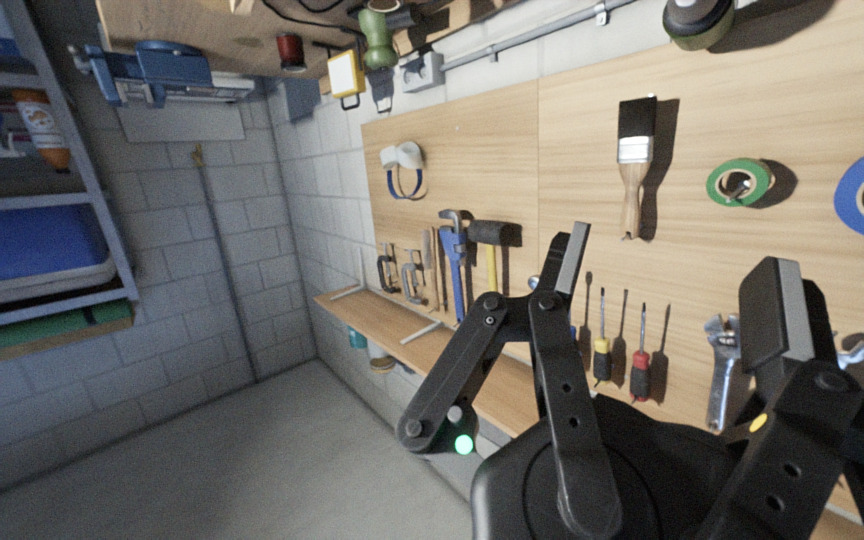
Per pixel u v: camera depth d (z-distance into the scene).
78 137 1.312
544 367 0.102
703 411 0.598
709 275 0.543
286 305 2.367
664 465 0.088
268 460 1.688
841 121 0.413
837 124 0.415
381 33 0.816
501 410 0.787
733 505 0.077
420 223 1.107
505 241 0.781
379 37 0.818
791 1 0.447
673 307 0.594
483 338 0.116
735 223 0.504
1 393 1.622
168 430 1.952
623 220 0.577
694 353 0.586
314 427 1.879
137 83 1.428
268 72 1.283
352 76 0.982
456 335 0.119
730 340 0.500
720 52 0.474
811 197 0.443
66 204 1.324
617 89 0.579
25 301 1.497
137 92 1.576
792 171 0.449
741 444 0.094
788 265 0.114
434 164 0.986
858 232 0.389
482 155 0.842
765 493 0.078
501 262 0.880
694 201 0.535
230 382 2.217
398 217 1.197
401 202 1.161
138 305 1.859
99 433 1.854
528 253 0.808
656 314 0.619
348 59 0.973
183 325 2.003
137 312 1.861
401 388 1.604
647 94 0.548
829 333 0.103
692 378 0.598
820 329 0.104
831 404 0.089
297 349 2.469
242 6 0.672
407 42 0.975
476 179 0.877
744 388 0.545
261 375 2.336
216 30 0.882
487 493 0.091
